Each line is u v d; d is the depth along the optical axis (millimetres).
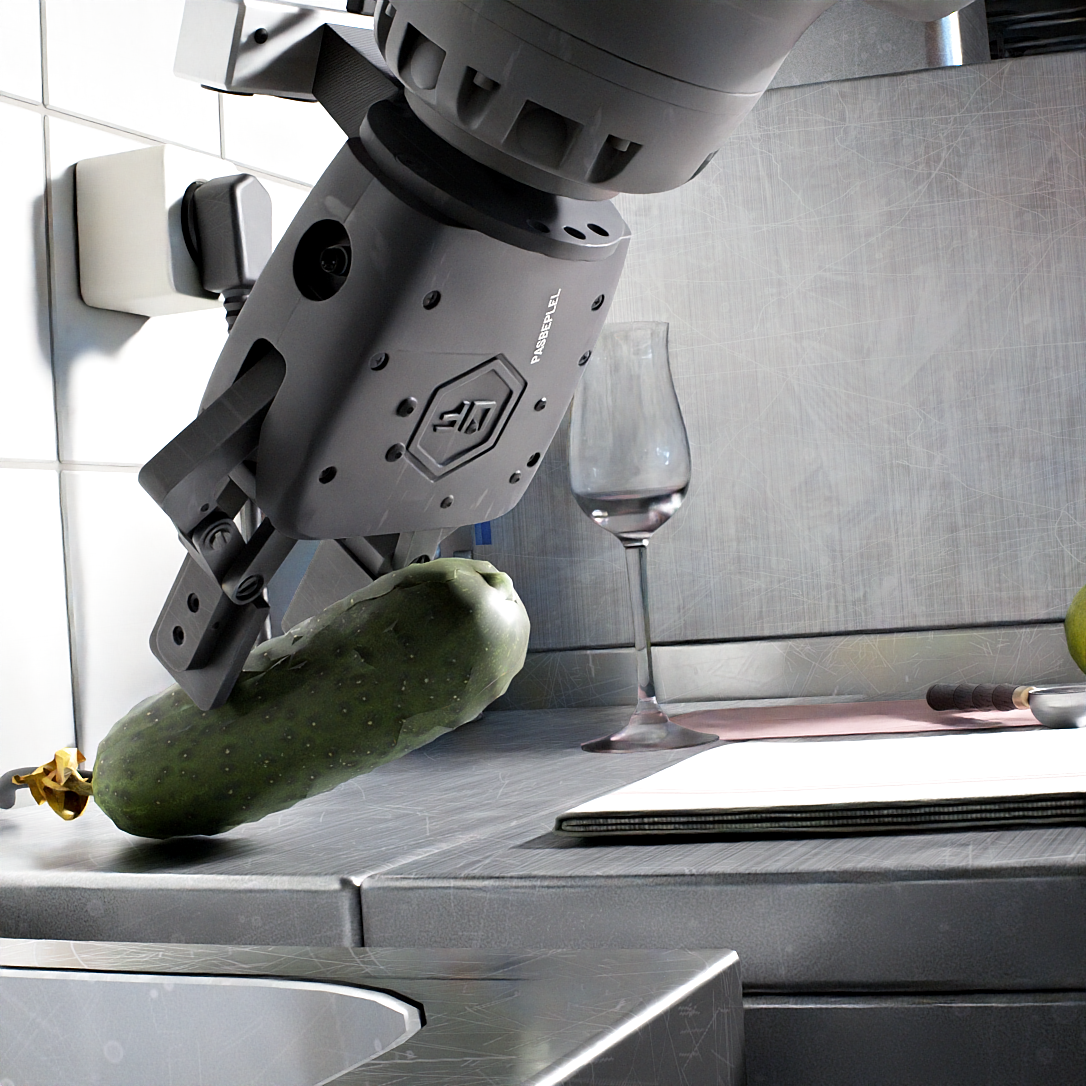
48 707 829
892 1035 473
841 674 1117
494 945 509
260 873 538
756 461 1134
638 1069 378
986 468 1088
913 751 688
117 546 885
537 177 520
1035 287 1078
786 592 1128
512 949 460
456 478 580
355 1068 352
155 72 937
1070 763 610
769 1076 483
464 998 409
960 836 515
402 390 538
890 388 1107
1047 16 2234
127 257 858
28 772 699
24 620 818
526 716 1091
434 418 556
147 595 905
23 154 837
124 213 859
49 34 858
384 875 523
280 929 531
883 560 1109
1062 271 1072
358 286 520
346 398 528
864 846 512
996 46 2232
